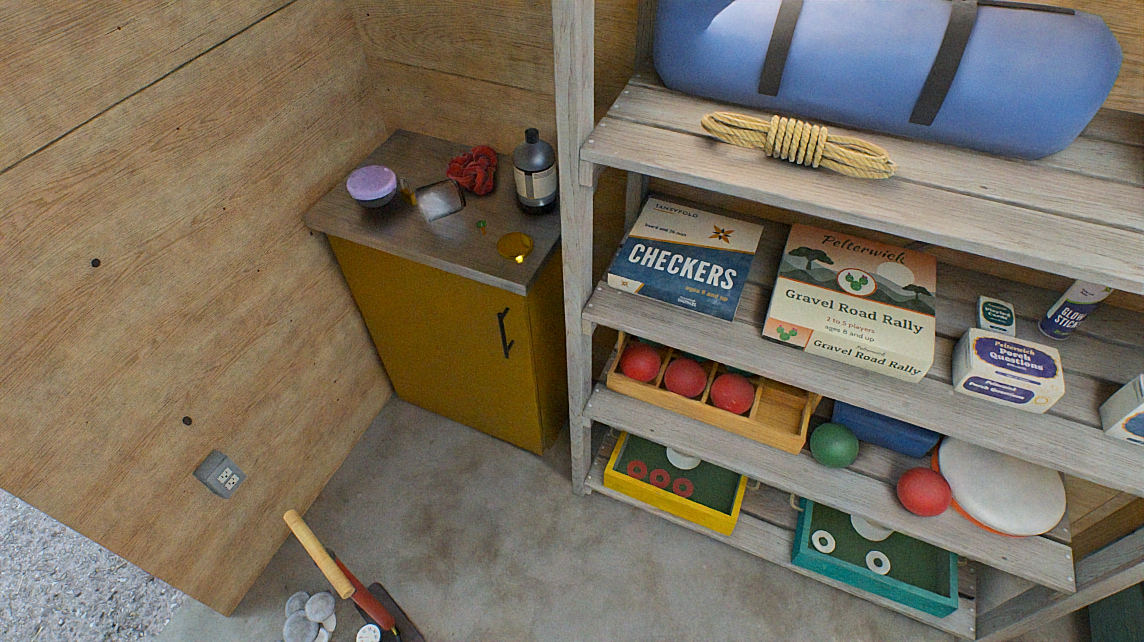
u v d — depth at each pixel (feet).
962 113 2.777
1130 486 3.185
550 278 4.948
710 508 5.610
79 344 3.676
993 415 3.485
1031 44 2.575
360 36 5.083
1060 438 3.377
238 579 5.698
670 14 3.040
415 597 5.811
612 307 4.103
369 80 5.372
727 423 4.838
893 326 3.645
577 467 5.921
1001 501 4.296
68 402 3.716
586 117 3.071
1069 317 3.687
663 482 6.056
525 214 4.766
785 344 3.834
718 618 5.626
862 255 4.053
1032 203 2.728
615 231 5.485
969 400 3.555
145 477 4.400
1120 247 2.526
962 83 2.692
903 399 3.571
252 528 5.673
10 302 3.263
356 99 5.290
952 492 4.400
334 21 4.799
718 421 4.870
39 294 3.386
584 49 2.779
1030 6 2.648
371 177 4.759
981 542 4.280
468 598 5.794
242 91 4.215
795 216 4.586
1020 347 3.511
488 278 4.364
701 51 3.086
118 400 4.025
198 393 4.628
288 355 5.443
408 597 5.812
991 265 4.209
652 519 6.263
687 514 5.772
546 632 5.582
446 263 4.448
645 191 4.851
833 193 2.804
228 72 4.072
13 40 2.940
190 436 4.677
